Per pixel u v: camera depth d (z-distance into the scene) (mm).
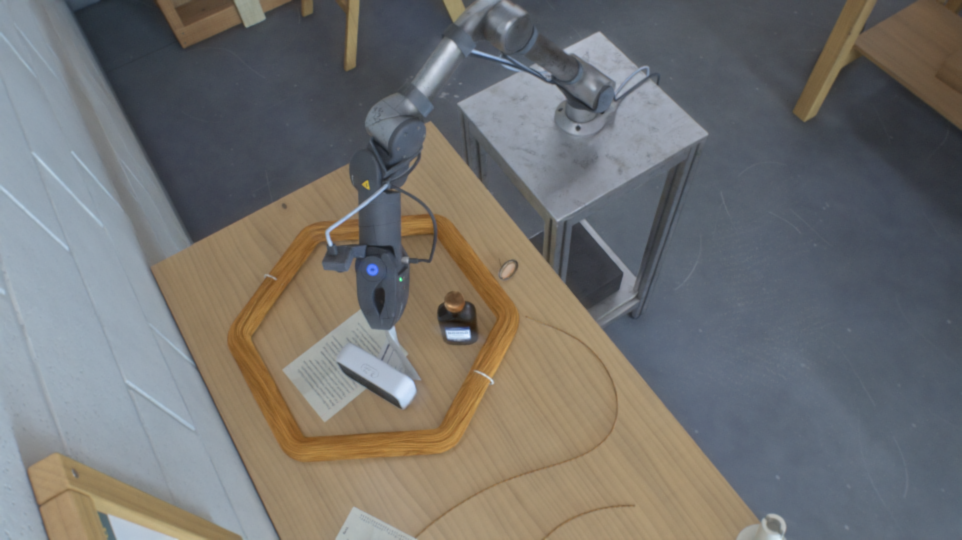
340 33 2796
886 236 2252
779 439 1941
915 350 2057
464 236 1309
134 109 2631
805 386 2014
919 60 2238
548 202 1335
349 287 1263
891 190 2339
